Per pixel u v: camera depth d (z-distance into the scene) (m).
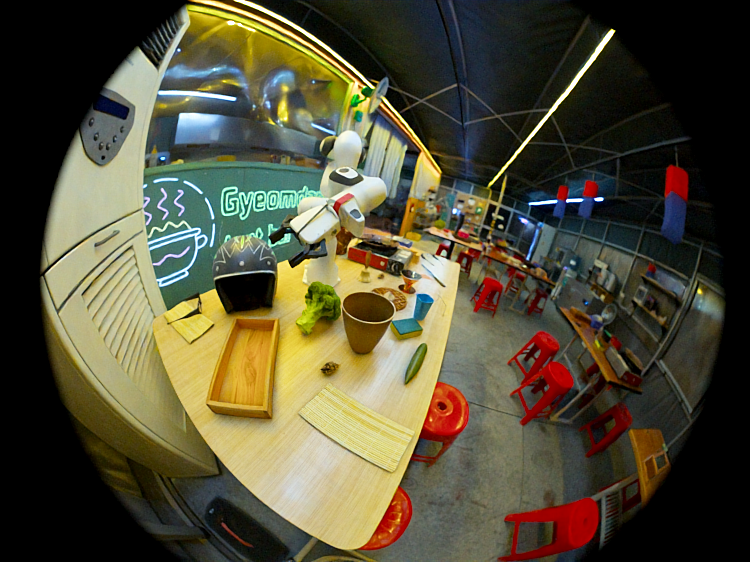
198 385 0.294
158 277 0.667
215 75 0.646
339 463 0.270
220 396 0.296
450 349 1.736
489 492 0.567
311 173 1.656
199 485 0.277
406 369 0.540
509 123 1.891
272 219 1.482
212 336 0.441
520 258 2.855
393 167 3.501
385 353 0.584
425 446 0.883
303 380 0.431
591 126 0.815
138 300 0.301
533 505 0.385
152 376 0.292
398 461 0.287
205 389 0.297
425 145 4.205
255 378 0.378
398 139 3.118
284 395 0.377
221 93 1.060
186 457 0.249
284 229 0.428
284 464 0.234
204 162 0.711
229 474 0.436
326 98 1.834
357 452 0.295
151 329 0.363
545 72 0.587
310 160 1.668
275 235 0.414
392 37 0.781
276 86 1.316
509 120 1.818
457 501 0.547
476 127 2.482
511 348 1.878
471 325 2.175
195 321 0.448
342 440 0.312
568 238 4.070
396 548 0.301
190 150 1.706
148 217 0.495
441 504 0.540
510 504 0.453
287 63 0.882
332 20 0.535
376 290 0.899
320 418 0.347
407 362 0.566
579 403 1.095
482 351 1.773
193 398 0.259
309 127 3.267
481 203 7.008
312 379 0.442
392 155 3.201
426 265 1.419
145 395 0.212
